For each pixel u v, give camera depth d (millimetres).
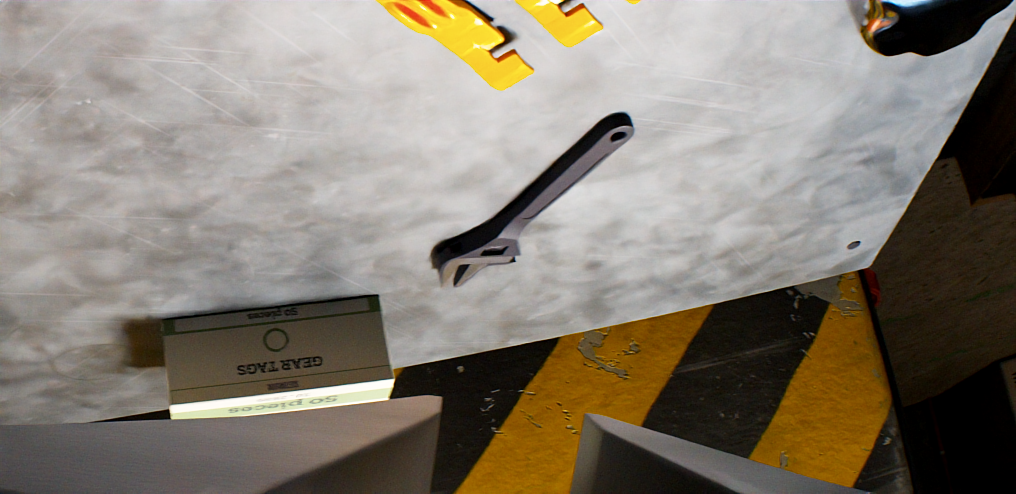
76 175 529
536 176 572
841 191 623
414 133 526
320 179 554
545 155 555
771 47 486
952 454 4297
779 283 736
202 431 73
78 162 520
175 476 56
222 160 531
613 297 719
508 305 710
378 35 460
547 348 869
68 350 700
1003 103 2092
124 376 744
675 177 587
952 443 4315
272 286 651
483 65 465
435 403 108
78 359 713
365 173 553
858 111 543
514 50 459
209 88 481
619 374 848
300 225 592
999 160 2148
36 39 441
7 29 434
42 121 489
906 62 504
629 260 673
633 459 88
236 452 65
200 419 78
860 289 830
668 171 581
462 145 539
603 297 717
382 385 657
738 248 676
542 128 532
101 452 60
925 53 444
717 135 552
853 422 788
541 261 660
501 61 462
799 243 681
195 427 74
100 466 56
